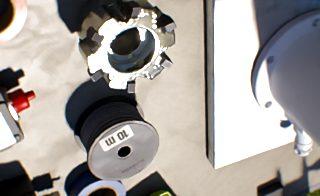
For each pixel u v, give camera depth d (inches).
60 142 23.47
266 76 24.37
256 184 29.62
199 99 25.07
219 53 23.28
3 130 20.40
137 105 23.82
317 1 23.78
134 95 23.62
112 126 21.91
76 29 21.02
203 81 24.62
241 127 26.03
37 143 23.06
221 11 22.22
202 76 24.45
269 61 24.17
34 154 23.29
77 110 22.94
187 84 24.37
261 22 23.25
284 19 23.63
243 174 28.82
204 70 24.32
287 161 29.58
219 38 22.88
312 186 31.50
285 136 27.49
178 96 24.54
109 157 22.65
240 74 24.31
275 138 27.29
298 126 25.18
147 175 26.33
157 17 20.20
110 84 20.34
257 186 29.74
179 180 27.30
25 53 20.76
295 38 23.85
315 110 22.22
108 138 22.12
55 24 20.60
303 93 22.77
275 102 25.40
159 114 24.67
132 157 23.11
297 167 30.15
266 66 24.06
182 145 26.16
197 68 24.12
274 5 23.05
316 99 22.22
